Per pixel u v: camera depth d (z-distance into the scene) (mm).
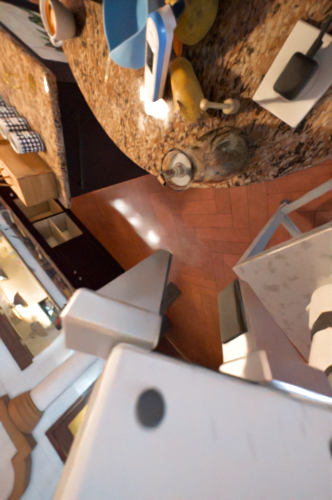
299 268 486
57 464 2224
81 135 787
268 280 566
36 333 2874
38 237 3064
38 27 898
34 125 804
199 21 253
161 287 75
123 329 54
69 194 1000
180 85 295
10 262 6528
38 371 2625
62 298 3257
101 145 965
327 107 242
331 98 236
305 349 601
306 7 215
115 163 1135
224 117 326
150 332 57
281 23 233
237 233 1410
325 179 926
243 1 245
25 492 2042
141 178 1820
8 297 5931
